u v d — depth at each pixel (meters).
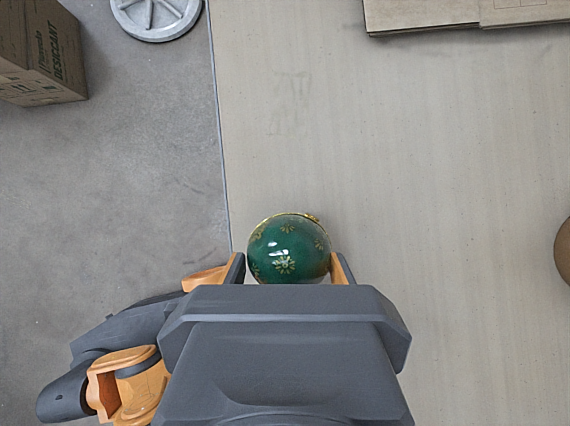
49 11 1.005
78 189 1.149
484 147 0.279
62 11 1.069
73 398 0.784
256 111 0.283
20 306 1.148
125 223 1.144
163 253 1.140
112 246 1.144
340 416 0.075
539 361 0.276
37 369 1.145
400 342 0.118
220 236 1.137
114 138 1.149
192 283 0.938
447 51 0.280
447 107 0.280
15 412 1.145
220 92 0.284
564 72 0.278
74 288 1.145
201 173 1.140
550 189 0.277
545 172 0.277
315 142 0.282
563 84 0.278
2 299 1.150
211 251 1.137
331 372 0.091
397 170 0.280
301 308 0.117
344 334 0.106
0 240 1.153
